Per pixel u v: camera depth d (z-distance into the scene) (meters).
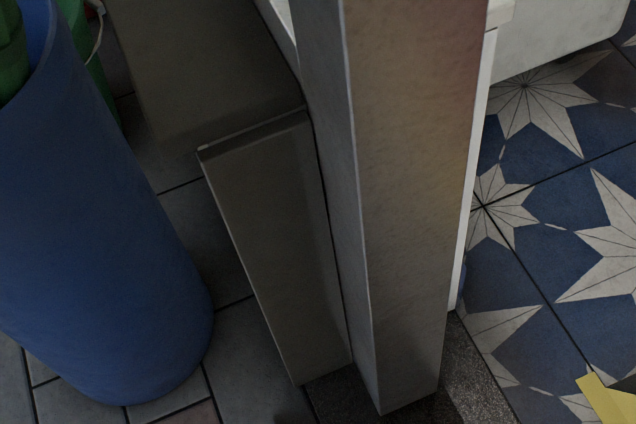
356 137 0.352
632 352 0.785
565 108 0.970
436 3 0.298
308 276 0.603
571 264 0.849
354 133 0.349
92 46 0.889
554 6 0.838
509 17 0.452
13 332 0.636
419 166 0.396
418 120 0.361
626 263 0.841
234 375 0.825
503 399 0.775
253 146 0.438
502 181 0.921
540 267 0.851
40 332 0.624
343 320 0.707
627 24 1.037
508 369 0.791
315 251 0.573
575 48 0.924
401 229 0.448
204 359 0.840
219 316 0.867
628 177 0.902
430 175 0.409
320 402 0.796
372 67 0.315
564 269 0.846
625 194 0.890
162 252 0.674
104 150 0.542
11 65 0.406
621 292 0.823
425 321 0.597
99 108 0.540
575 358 0.789
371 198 0.404
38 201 0.492
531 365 0.791
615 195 0.891
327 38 0.319
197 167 0.991
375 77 0.321
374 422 0.778
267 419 0.793
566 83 0.993
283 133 0.439
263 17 0.466
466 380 0.790
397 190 0.408
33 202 0.489
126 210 0.589
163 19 0.474
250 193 0.475
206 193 0.966
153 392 0.798
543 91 0.990
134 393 0.783
